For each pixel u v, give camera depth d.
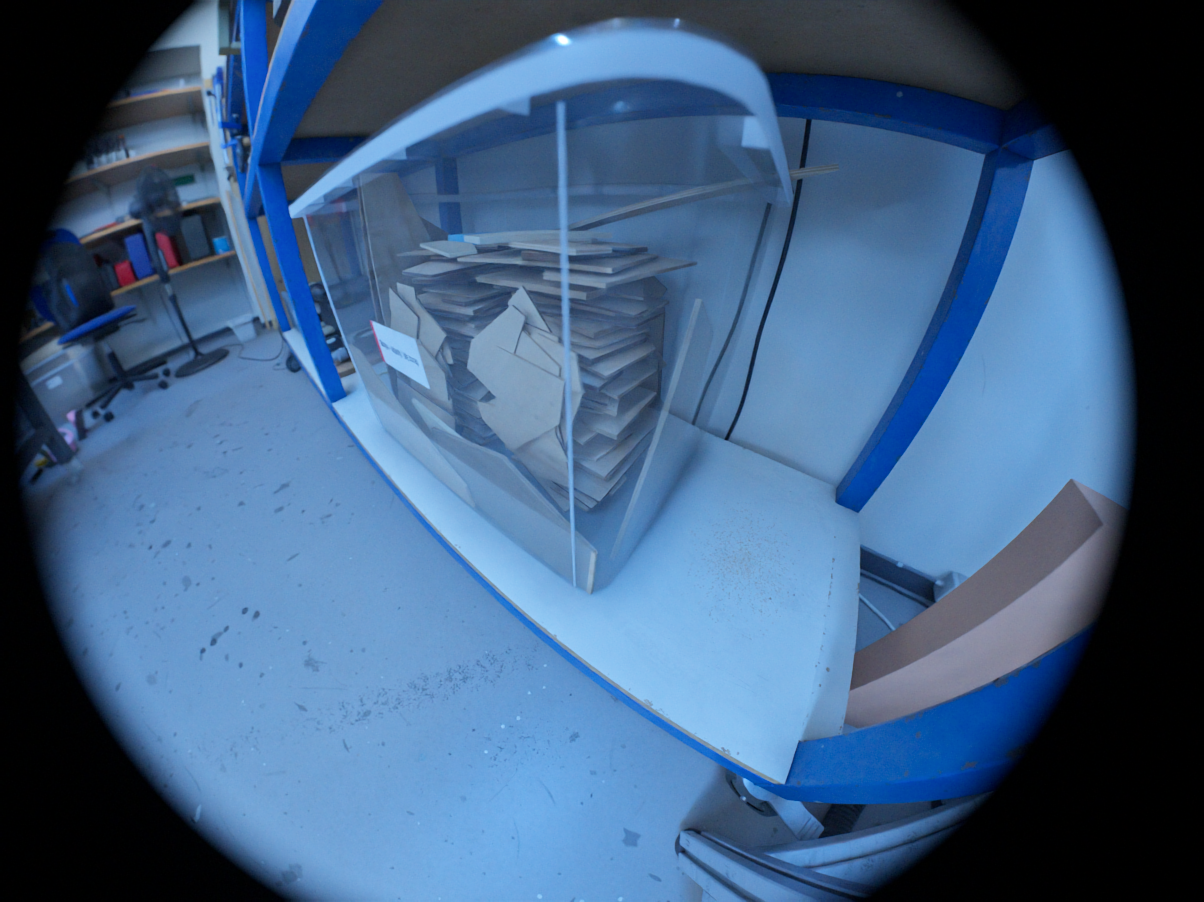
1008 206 0.136
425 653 0.382
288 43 0.114
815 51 0.159
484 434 0.460
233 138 0.604
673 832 0.206
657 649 0.254
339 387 0.598
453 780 0.250
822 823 0.173
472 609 0.447
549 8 0.161
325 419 0.861
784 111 0.242
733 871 0.104
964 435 0.294
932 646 0.170
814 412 0.443
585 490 0.354
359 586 0.455
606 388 0.308
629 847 0.196
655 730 0.309
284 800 0.177
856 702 0.245
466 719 0.314
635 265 0.278
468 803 0.231
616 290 0.285
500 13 0.163
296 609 0.398
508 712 0.327
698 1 0.137
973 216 0.174
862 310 0.339
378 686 0.331
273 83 0.158
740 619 0.272
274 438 0.771
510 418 0.319
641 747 0.293
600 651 0.254
